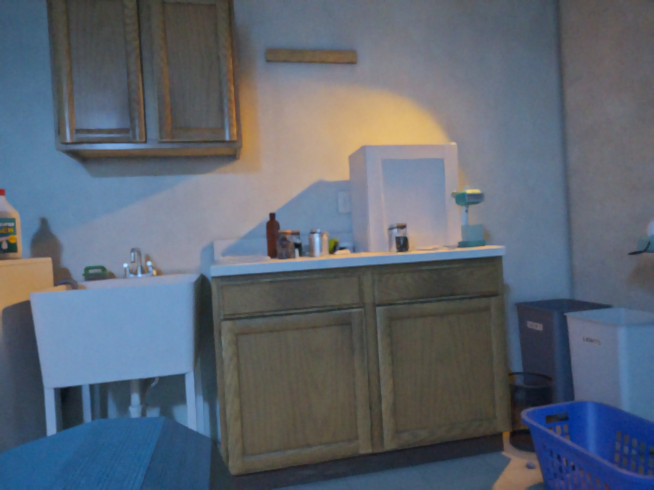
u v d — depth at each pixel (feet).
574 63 8.699
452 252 6.303
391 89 8.337
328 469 6.277
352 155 7.692
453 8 8.588
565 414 7.737
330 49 8.105
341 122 8.145
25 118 7.113
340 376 6.034
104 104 6.376
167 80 6.528
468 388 6.410
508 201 8.820
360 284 6.095
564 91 8.992
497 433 6.801
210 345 7.681
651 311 7.191
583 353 7.098
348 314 6.031
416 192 7.207
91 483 0.646
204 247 7.662
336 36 8.127
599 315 7.571
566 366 7.715
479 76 8.697
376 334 6.182
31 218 7.130
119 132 6.392
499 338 6.481
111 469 0.687
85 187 7.288
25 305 5.779
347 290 6.028
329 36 8.101
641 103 7.371
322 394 5.984
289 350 5.896
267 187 7.877
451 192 7.300
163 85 6.512
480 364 6.448
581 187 8.711
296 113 7.980
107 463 0.705
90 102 6.339
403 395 6.213
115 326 5.475
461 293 6.362
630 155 7.626
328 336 6.001
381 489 5.965
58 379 5.378
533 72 8.933
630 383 6.414
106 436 0.802
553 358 7.781
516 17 8.858
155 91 6.492
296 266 5.860
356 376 6.053
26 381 5.680
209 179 7.679
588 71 8.383
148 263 7.025
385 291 6.136
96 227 7.321
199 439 0.889
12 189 7.076
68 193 7.237
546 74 8.992
